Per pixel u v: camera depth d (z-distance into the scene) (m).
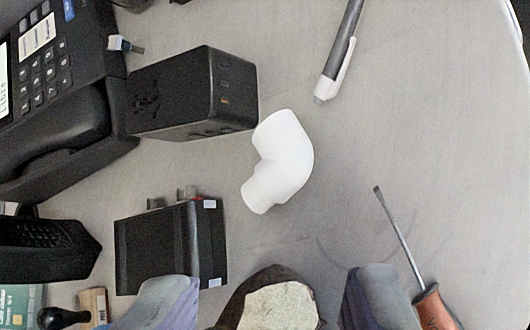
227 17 0.322
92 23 0.446
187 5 0.368
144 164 0.374
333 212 0.200
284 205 0.236
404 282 0.137
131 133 0.315
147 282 0.088
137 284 0.286
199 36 0.348
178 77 0.284
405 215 0.153
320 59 0.236
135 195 0.373
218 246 0.262
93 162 0.406
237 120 0.263
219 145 0.303
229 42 0.316
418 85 0.165
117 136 0.373
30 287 0.457
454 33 0.145
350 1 0.210
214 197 0.293
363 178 0.188
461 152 0.129
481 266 0.095
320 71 0.235
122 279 0.302
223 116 0.257
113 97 0.395
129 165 0.392
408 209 0.153
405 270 0.140
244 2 0.308
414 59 0.170
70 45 0.461
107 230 0.394
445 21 0.151
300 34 0.255
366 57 0.203
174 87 0.285
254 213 0.256
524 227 0.078
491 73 0.118
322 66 0.234
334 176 0.207
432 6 0.161
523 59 0.099
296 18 0.260
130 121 0.320
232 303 0.187
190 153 0.328
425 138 0.154
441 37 0.153
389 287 0.052
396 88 0.179
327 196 0.208
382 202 0.161
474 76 0.129
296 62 0.254
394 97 0.180
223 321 0.187
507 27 0.110
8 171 0.455
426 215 0.140
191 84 0.271
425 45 0.164
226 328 0.180
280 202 0.221
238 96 0.267
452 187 0.129
